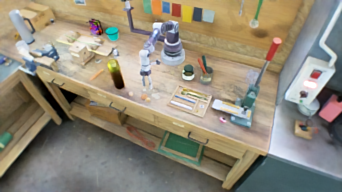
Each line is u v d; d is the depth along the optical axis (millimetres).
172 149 1687
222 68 1337
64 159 1842
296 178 1017
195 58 1411
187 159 1630
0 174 1560
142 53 958
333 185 918
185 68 1210
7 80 1396
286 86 1019
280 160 942
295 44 1085
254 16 1090
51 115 1958
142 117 1279
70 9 1733
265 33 1132
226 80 1262
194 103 1140
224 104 1081
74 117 2119
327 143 951
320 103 1122
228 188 1620
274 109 1105
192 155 1648
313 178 948
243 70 1320
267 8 1026
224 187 1641
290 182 1076
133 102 1161
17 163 1802
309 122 942
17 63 1496
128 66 1370
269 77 1272
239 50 1316
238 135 1005
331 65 779
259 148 955
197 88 1223
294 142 966
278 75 1283
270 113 1088
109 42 1563
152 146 1713
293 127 1024
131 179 1720
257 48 1247
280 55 1210
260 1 975
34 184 1674
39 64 1361
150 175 1742
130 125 1907
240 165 1223
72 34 1556
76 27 1737
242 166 1222
